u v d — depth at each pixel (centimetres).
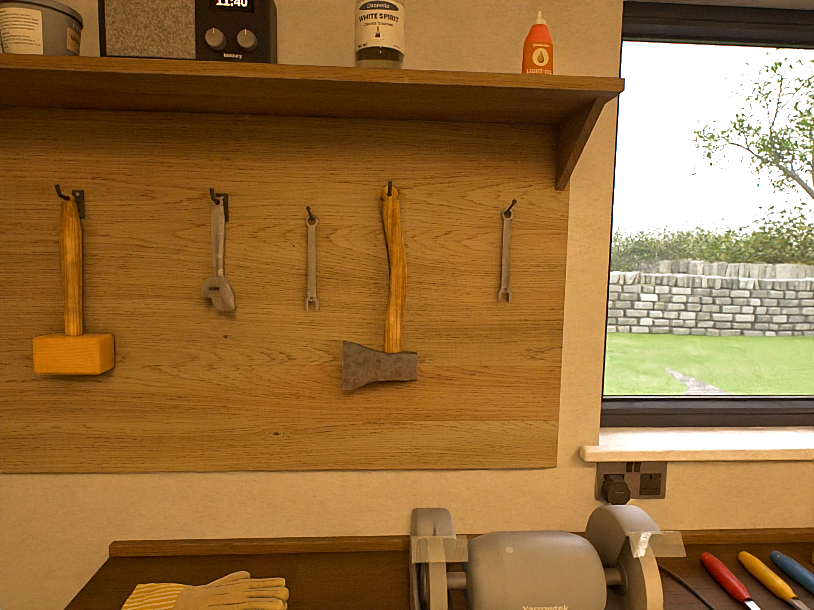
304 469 99.1
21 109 89.4
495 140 95.1
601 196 99.2
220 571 93.4
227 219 93.2
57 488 98.2
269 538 100.4
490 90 76.2
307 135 92.9
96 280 93.1
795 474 107.7
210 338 95.4
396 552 100.2
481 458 101.1
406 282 92.8
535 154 95.8
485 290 97.8
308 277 94.3
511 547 70.0
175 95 81.3
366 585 90.1
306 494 101.5
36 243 91.8
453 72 73.8
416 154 94.4
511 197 96.3
